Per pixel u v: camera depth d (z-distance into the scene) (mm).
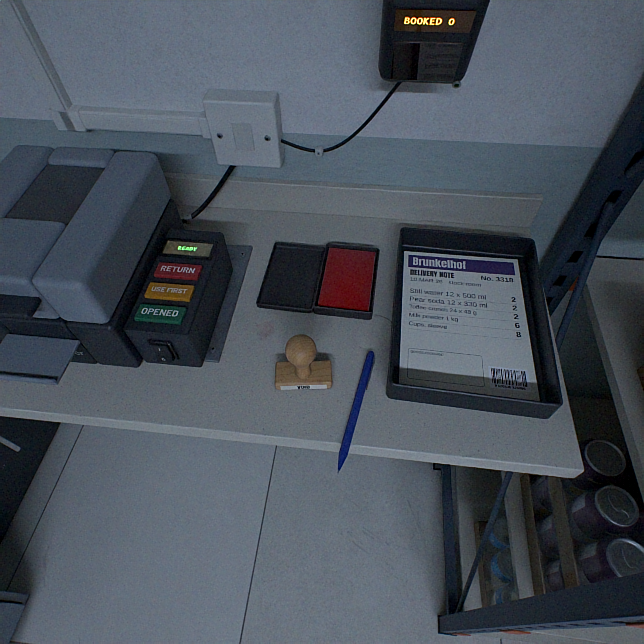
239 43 485
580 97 490
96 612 1180
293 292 562
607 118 505
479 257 588
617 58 455
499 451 441
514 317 531
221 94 519
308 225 638
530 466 435
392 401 474
